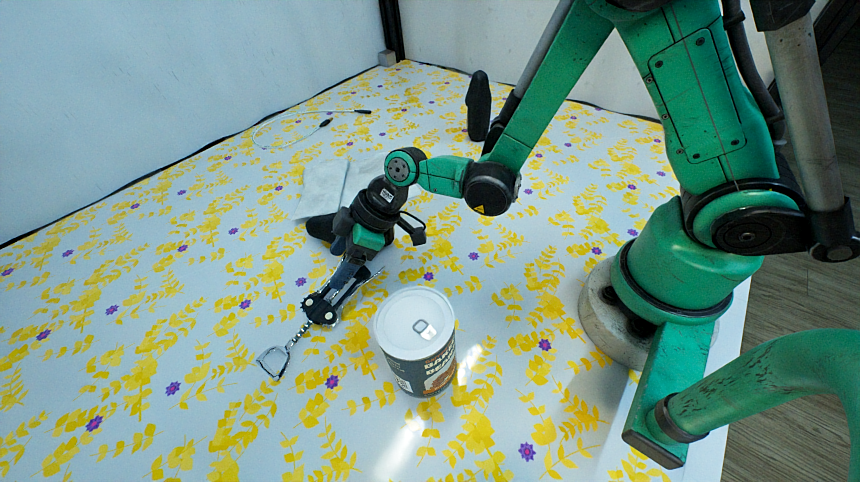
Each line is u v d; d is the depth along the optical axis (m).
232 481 0.320
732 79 0.197
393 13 0.921
